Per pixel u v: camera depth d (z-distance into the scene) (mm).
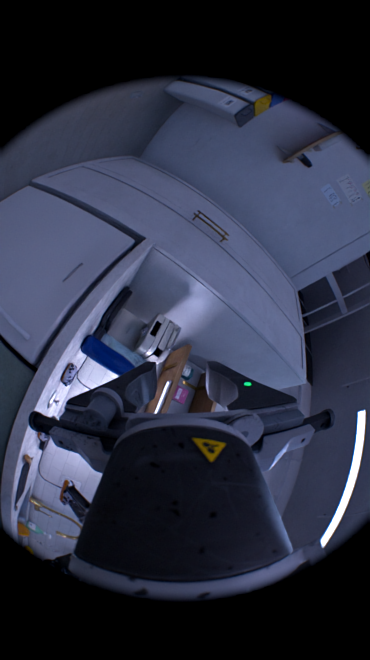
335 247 1066
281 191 942
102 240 497
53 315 357
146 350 696
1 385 229
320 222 973
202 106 316
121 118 324
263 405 79
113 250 510
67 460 629
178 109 422
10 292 289
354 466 543
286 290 1282
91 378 879
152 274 733
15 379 259
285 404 77
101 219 548
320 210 875
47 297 357
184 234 734
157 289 800
